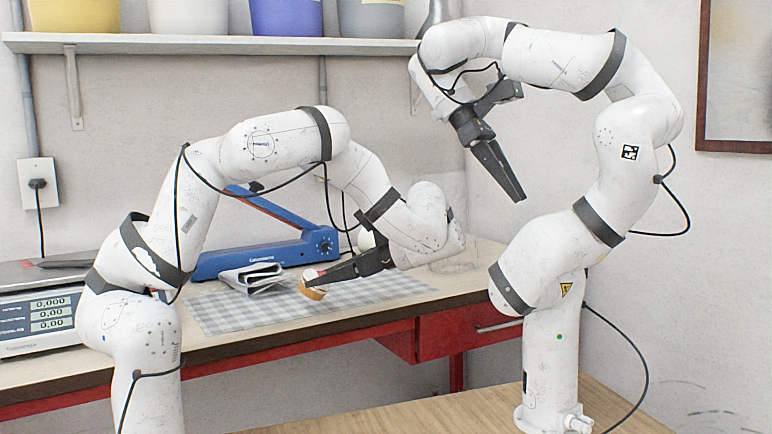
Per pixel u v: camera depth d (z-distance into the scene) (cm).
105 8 128.1
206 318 122.2
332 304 128.0
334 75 175.6
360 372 192.3
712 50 118.3
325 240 162.5
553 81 88.5
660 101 85.3
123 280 89.2
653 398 142.2
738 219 119.0
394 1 157.3
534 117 168.4
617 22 139.8
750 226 116.9
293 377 181.6
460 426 106.4
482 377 205.2
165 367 82.6
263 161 85.0
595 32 145.9
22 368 100.5
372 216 101.3
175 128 156.8
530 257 89.9
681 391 135.0
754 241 116.6
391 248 114.0
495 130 184.5
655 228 136.7
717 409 127.4
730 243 121.0
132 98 151.1
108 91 148.3
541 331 100.4
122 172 152.2
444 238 103.4
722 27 116.0
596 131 82.7
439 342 134.1
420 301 128.2
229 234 167.0
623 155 79.9
